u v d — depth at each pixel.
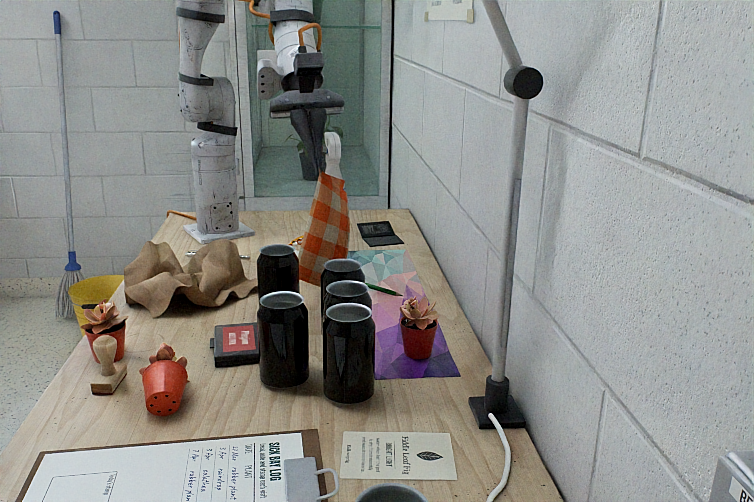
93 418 0.805
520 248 0.823
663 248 0.488
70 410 0.821
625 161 0.545
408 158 1.748
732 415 0.411
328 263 0.990
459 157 1.150
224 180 1.428
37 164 3.098
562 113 0.678
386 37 1.992
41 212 3.173
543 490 0.692
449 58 1.216
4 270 3.250
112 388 0.853
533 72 0.669
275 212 1.668
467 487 0.695
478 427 0.797
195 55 1.319
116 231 3.238
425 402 0.848
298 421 0.804
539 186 0.751
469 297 1.097
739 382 0.404
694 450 0.453
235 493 0.675
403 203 1.859
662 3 0.483
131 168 3.144
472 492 0.687
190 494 0.673
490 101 0.947
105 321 0.933
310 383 0.889
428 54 1.428
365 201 2.155
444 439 0.772
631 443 0.544
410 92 1.692
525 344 0.811
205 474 0.702
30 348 2.791
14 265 3.247
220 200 1.437
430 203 1.439
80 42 2.940
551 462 0.729
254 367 0.927
